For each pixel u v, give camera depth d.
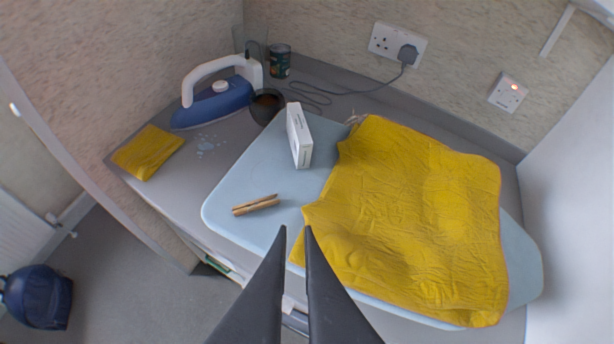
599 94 0.331
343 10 0.592
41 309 0.635
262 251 0.312
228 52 0.756
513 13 0.391
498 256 0.257
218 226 0.325
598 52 0.318
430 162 0.404
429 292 0.244
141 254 1.147
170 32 0.511
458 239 0.301
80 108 0.379
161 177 0.469
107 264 1.065
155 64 0.519
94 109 0.413
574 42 0.343
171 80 0.592
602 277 0.219
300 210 0.357
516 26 0.406
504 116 0.567
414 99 0.669
